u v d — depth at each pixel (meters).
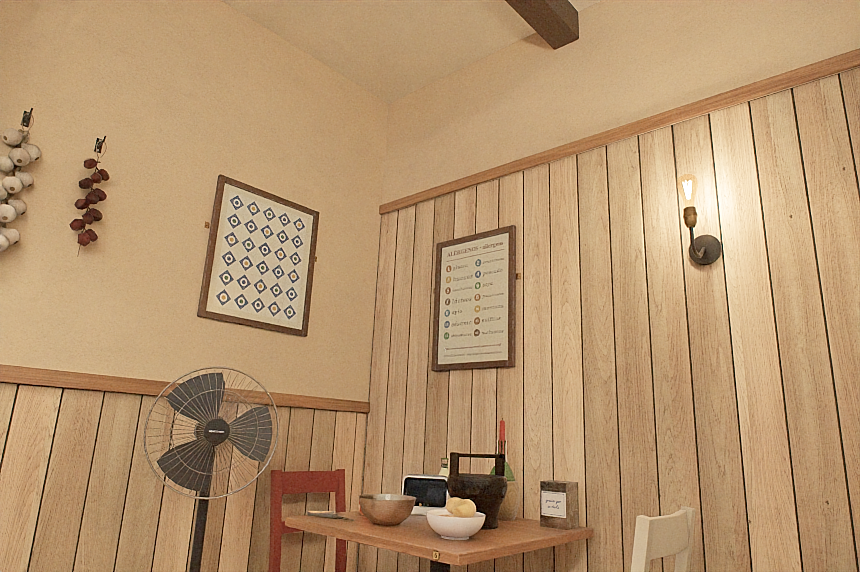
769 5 1.872
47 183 1.833
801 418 1.563
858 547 1.419
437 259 2.596
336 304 2.663
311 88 2.738
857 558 1.417
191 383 1.848
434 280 2.611
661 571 1.711
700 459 1.709
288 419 2.382
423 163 2.841
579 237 2.160
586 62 2.317
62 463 1.753
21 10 1.844
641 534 1.240
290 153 2.589
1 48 1.787
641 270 1.966
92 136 1.958
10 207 1.686
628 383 1.908
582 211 2.175
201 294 2.156
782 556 1.520
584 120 2.260
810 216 1.659
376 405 2.679
